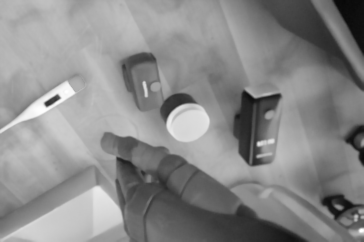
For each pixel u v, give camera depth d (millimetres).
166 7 320
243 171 434
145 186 193
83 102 367
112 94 364
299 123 400
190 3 319
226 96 374
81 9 316
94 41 332
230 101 378
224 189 169
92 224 462
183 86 365
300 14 262
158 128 391
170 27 330
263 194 409
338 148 424
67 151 400
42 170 413
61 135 388
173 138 400
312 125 403
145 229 181
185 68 354
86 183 392
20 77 347
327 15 187
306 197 467
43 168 411
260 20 332
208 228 154
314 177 448
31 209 421
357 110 396
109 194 394
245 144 371
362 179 455
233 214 157
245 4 323
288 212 388
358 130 408
